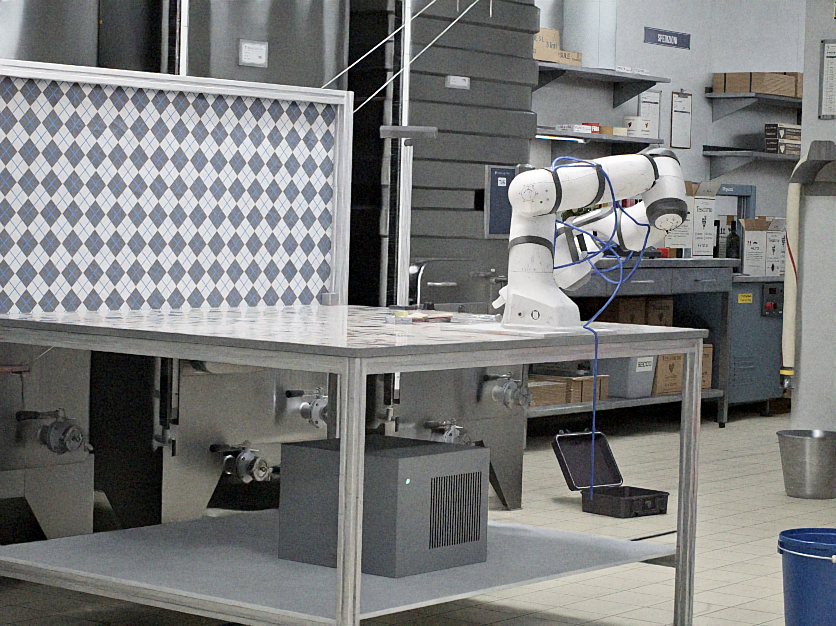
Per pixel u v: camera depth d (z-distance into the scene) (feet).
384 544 16.712
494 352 16.035
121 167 18.677
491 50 24.978
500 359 16.107
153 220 19.021
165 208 19.131
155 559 17.202
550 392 33.047
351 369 14.786
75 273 18.320
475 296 24.589
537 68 25.673
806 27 28.696
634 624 18.974
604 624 18.935
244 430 21.806
